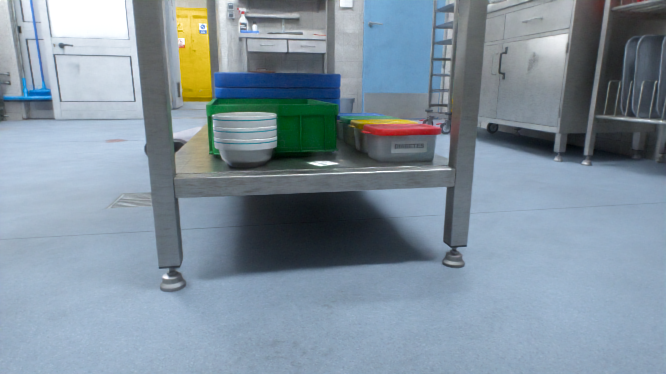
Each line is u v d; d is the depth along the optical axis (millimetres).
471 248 1045
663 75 1783
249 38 4371
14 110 4469
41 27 4435
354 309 757
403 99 4779
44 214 1286
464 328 701
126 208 1354
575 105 2175
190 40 9003
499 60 2610
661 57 1753
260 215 1293
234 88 1757
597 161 2271
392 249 1034
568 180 1807
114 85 4526
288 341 661
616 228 1200
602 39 2024
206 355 626
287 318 726
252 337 671
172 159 774
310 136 1005
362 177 843
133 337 669
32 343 651
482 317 734
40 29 4437
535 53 2345
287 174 814
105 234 1121
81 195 1506
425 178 871
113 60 4471
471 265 946
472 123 862
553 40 2204
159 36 713
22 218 1247
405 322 717
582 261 972
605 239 1113
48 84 4574
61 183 1682
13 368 594
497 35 2692
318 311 749
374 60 4615
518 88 2505
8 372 586
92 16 4339
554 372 595
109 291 815
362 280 869
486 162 2215
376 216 1292
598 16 2086
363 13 4945
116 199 1459
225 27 4682
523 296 809
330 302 781
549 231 1171
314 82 1815
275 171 839
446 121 3460
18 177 1781
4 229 1153
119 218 1254
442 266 940
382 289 832
